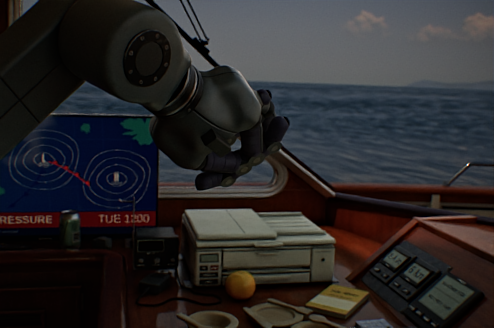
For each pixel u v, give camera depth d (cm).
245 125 56.2
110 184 188.2
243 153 62.7
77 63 45.9
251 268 155.3
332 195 219.0
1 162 180.3
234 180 64.1
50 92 49.7
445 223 161.9
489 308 119.3
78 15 45.8
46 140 182.2
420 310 131.1
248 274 144.2
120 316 124.9
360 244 199.2
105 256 167.6
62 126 182.7
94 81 45.9
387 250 162.0
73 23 45.8
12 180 181.7
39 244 185.6
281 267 157.2
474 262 134.1
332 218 223.3
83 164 185.6
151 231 167.1
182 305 140.0
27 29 48.1
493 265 128.9
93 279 172.2
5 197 181.9
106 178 187.7
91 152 185.6
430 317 127.0
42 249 180.4
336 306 139.2
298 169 215.2
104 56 43.2
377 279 154.5
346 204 216.0
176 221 215.0
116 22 43.3
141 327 126.6
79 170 185.6
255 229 157.3
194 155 57.0
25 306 166.9
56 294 168.3
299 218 178.9
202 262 149.6
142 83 46.2
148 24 44.6
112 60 43.5
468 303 122.6
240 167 62.5
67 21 46.4
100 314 127.1
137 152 188.7
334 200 219.4
